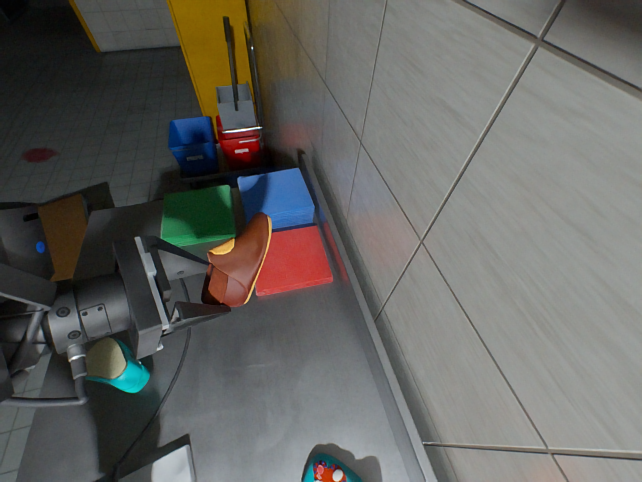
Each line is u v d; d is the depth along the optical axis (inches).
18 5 166.13
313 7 20.65
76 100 109.72
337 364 20.36
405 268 14.57
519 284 7.96
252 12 60.74
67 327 8.51
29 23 159.84
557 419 7.62
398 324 16.90
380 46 12.68
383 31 12.20
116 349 19.11
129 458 16.96
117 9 127.21
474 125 8.40
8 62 129.02
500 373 9.38
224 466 16.81
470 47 7.99
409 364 16.48
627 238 5.37
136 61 131.95
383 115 13.65
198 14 65.66
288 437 17.72
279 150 62.55
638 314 5.44
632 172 5.11
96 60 131.87
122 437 17.57
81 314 8.80
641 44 4.68
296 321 22.23
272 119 64.05
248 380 19.63
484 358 10.01
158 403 18.71
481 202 8.72
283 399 18.97
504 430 9.73
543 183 6.73
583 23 5.38
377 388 19.32
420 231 12.47
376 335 18.56
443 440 14.23
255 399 18.94
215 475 16.56
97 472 16.55
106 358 18.77
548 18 5.94
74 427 17.84
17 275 7.30
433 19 9.17
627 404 5.92
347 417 18.41
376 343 18.25
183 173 78.42
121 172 84.85
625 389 5.90
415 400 16.67
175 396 18.97
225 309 13.03
